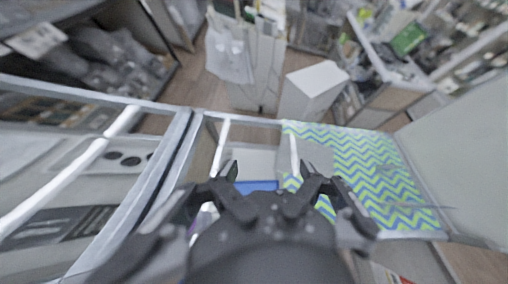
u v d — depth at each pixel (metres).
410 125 0.758
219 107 1.714
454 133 0.600
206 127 0.663
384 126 2.435
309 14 2.537
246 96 1.608
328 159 0.629
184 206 0.084
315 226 0.073
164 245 0.067
